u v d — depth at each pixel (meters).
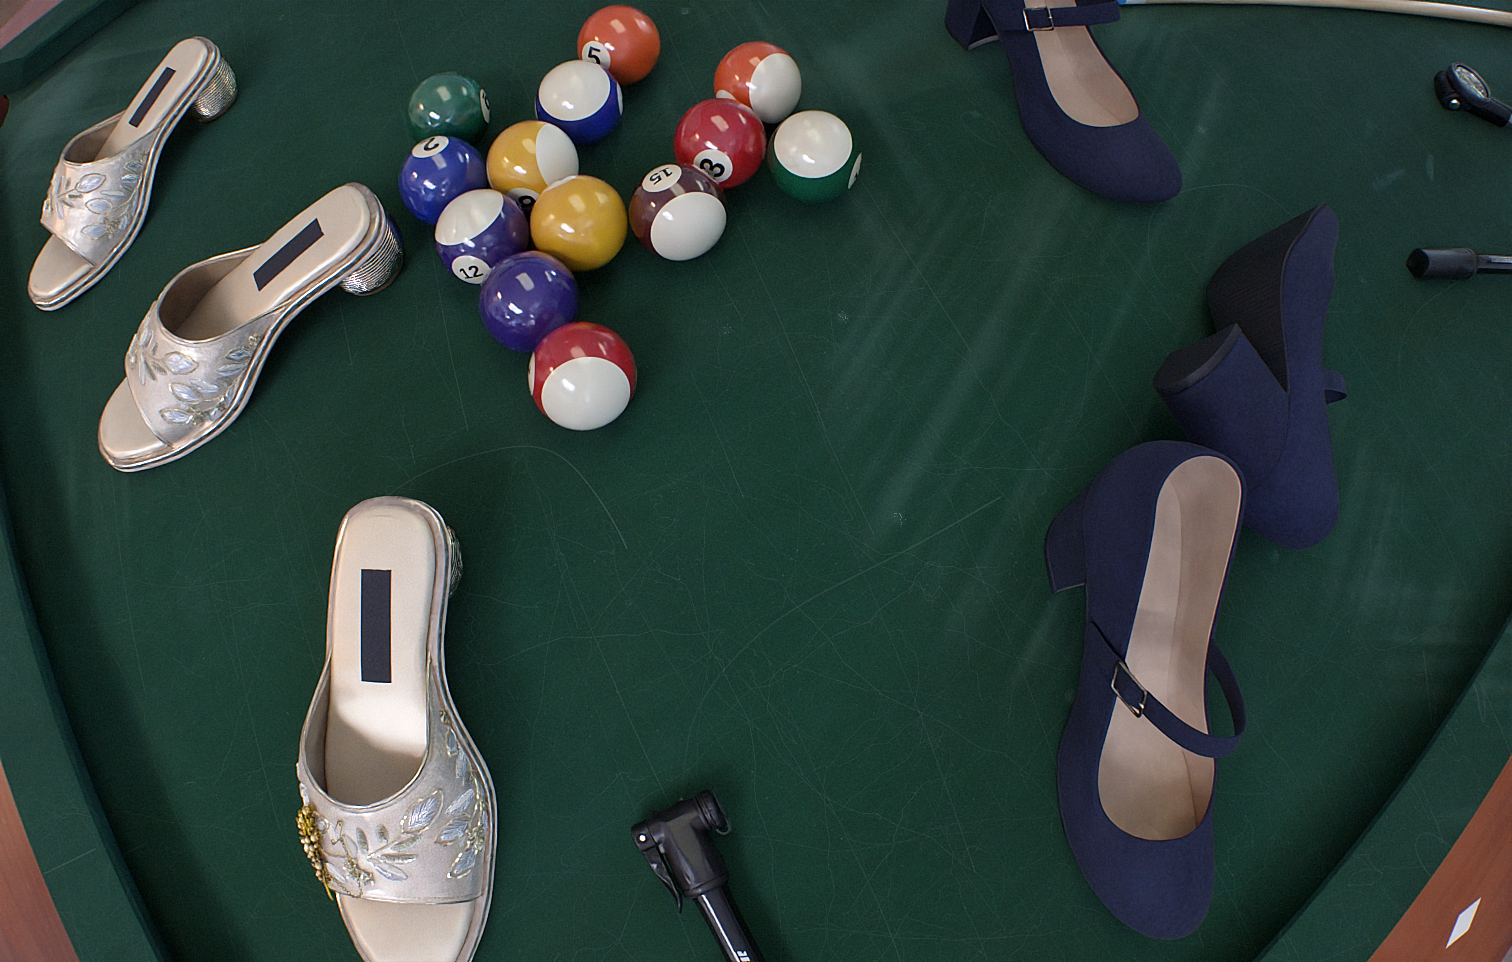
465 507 0.409
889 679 0.381
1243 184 0.481
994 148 0.484
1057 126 0.455
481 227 0.402
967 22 0.492
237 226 0.473
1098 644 0.324
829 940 0.343
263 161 0.491
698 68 0.506
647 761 0.370
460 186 0.425
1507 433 0.423
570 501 0.410
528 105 0.498
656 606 0.393
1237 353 0.345
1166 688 0.356
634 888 0.351
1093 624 0.331
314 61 0.523
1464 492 0.409
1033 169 0.479
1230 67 0.521
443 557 0.353
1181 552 0.341
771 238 0.460
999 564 0.399
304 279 0.403
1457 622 0.383
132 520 0.407
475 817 0.334
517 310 0.388
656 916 0.346
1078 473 0.414
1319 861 0.345
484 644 0.387
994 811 0.360
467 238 0.402
